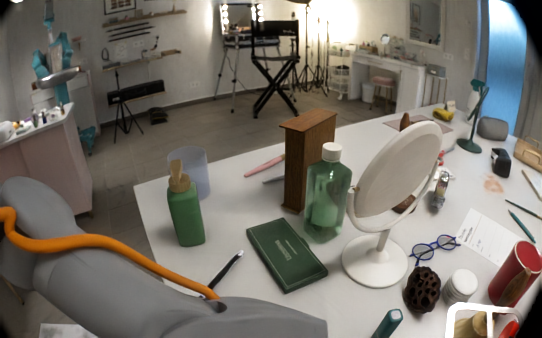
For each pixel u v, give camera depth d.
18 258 0.121
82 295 0.127
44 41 2.328
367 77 3.941
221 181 0.650
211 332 0.139
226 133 2.887
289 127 0.456
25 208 0.124
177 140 2.789
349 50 3.968
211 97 4.022
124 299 0.138
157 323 0.140
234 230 0.503
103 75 3.038
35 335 0.807
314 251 0.450
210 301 0.199
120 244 0.169
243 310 0.163
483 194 0.548
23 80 2.365
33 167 1.275
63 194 1.466
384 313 0.327
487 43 2.154
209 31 3.533
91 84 2.934
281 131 2.891
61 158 1.376
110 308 0.131
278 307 0.187
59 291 0.122
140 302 0.142
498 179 0.603
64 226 0.148
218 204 0.573
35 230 0.123
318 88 4.594
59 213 0.152
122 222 1.659
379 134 0.879
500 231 0.422
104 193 1.957
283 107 3.624
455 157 0.730
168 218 0.533
